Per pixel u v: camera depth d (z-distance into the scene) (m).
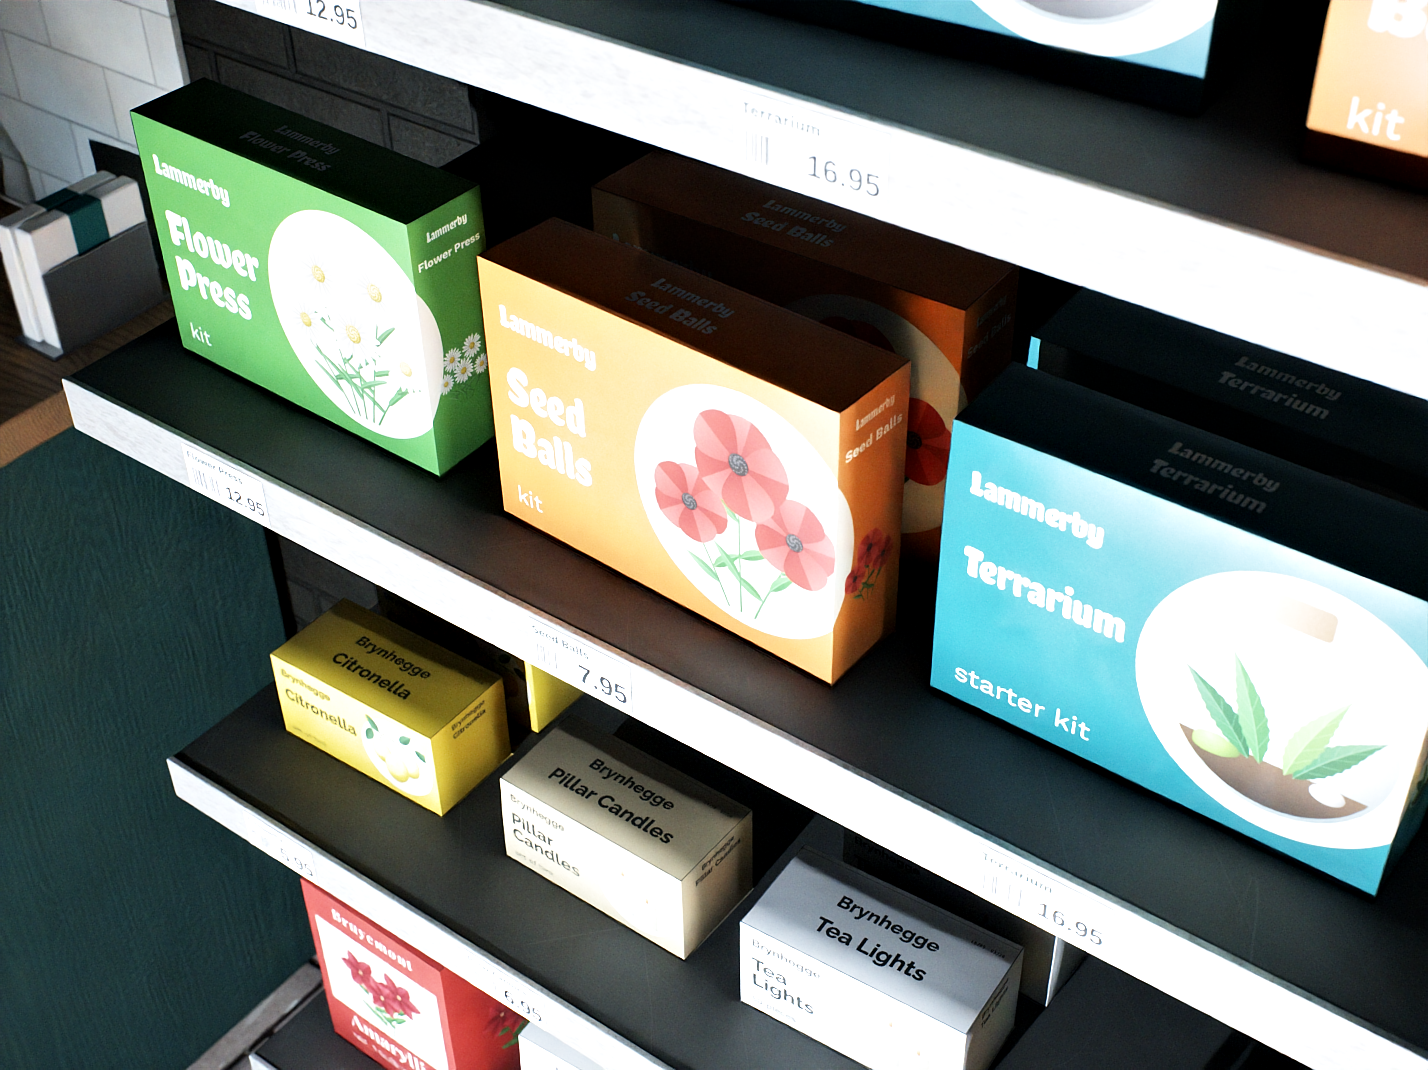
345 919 1.421
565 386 0.917
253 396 1.107
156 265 1.798
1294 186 0.615
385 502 1.023
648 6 0.742
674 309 0.868
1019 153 0.638
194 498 1.885
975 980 1.068
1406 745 0.737
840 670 0.900
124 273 1.760
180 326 1.133
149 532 1.852
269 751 1.329
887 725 0.880
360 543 1.013
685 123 0.711
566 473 0.954
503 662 1.315
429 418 1.012
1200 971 0.780
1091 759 0.851
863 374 0.824
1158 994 1.148
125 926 2.038
